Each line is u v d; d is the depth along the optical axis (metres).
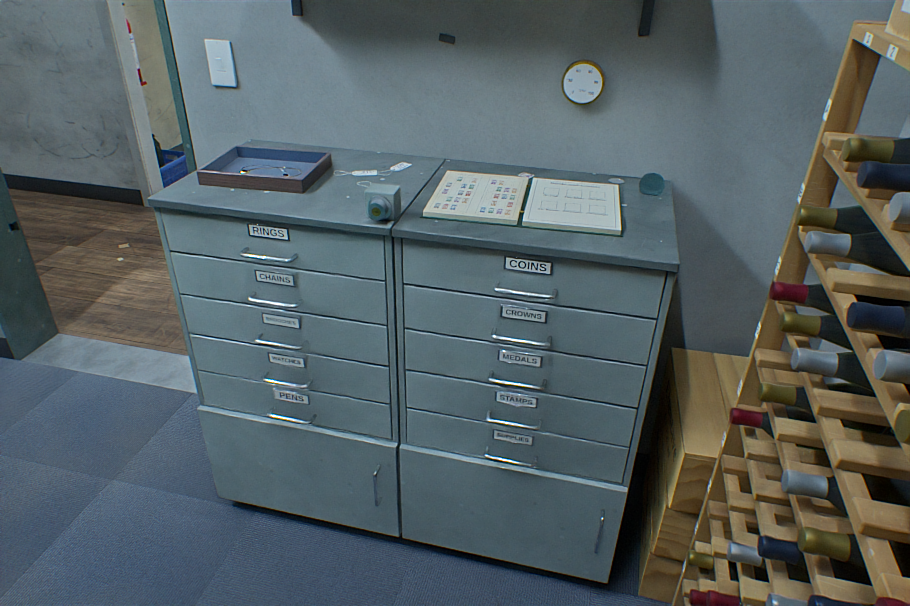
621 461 1.511
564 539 1.663
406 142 1.731
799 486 0.877
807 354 0.894
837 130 0.997
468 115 1.654
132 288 3.088
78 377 2.501
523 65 1.560
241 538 1.876
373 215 1.339
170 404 2.374
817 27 1.377
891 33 0.844
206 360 1.680
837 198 1.538
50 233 3.587
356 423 1.662
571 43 1.510
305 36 1.655
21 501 1.979
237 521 1.927
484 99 1.624
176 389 2.449
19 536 1.870
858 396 0.876
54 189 4.046
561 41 1.513
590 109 1.573
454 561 1.822
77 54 3.540
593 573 1.700
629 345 1.351
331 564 1.807
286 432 1.718
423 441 1.635
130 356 2.624
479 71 1.593
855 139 0.839
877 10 1.337
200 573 1.775
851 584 0.783
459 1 1.524
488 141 1.675
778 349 1.203
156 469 2.100
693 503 1.512
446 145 1.708
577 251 1.262
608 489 1.541
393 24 1.587
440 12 1.546
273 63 1.712
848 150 0.841
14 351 2.566
